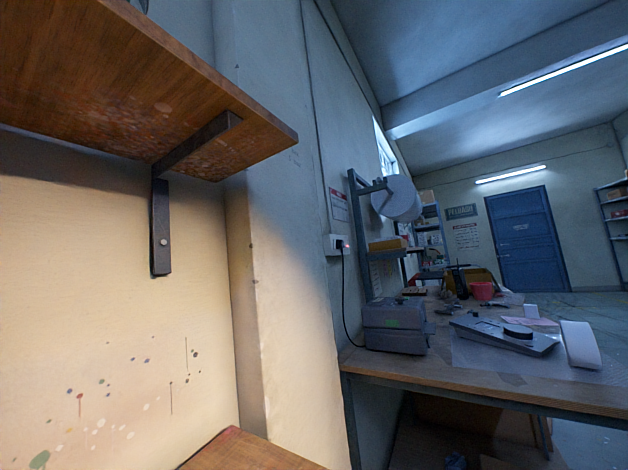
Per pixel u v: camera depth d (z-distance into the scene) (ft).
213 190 1.513
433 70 7.536
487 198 15.493
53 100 0.687
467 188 16.158
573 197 13.212
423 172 17.504
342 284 2.746
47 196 0.851
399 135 9.414
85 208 0.940
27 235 0.793
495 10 5.766
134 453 0.941
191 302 1.260
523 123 11.710
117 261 1.004
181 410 1.123
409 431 3.796
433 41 6.466
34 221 0.813
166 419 1.062
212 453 1.090
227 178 1.555
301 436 1.480
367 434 2.955
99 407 0.876
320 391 1.755
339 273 3.040
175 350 1.148
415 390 1.950
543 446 3.037
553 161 13.749
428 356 2.217
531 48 6.634
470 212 15.986
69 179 0.912
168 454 1.044
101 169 1.009
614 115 11.900
